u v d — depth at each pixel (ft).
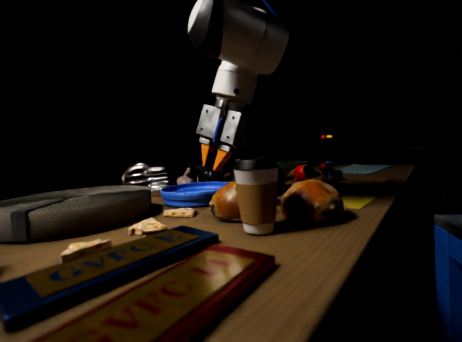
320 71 13.283
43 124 7.354
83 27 8.264
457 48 10.074
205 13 1.295
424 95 10.802
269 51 1.423
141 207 1.633
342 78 12.620
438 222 1.303
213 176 2.632
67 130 7.831
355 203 1.716
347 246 1.027
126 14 9.455
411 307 4.092
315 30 13.320
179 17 11.461
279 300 0.693
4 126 6.679
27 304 0.669
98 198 1.555
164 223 1.509
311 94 13.621
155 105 10.348
